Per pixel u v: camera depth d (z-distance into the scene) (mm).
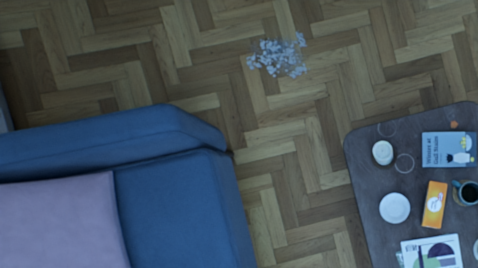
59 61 2111
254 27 2120
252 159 2083
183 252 1631
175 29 2119
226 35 2118
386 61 2109
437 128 1664
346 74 2106
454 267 1624
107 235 1547
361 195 1650
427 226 1536
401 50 2112
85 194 1538
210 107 2098
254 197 2072
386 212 1638
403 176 1653
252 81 2105
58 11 2124
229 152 2039
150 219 1625
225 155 1849
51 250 1462
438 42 2113
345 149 1660
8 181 1604
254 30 2119
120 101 2100
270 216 2067
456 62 2107
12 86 2104
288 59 2111
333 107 2097
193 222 1626
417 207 1646
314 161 2082
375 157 1545
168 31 2119
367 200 1648
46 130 1487
